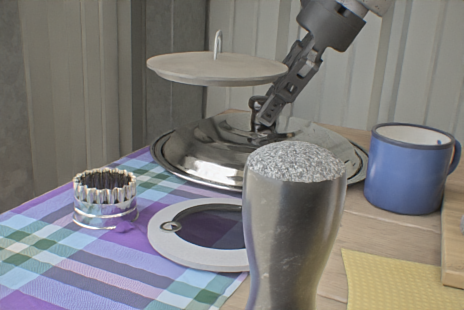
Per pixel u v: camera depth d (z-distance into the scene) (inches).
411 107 37.91
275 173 9.59
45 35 35.11
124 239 19.73
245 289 17.15
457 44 35.48
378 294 17.19
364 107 39.34
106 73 41.53
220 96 44.19
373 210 23.34
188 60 21.78
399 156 22.18
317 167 9.63
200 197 23.65
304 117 41.57
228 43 42.51
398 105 38.25
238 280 17.56
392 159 22.40
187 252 18.19
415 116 37.97
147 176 25.65
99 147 42.54
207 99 44.79
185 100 42.13
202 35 42.55
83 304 15.93
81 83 39.16
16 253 18.45
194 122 30.47
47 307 15.70
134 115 46.03
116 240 19.63
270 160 9.82
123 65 44.21
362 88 39.00
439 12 35.40
